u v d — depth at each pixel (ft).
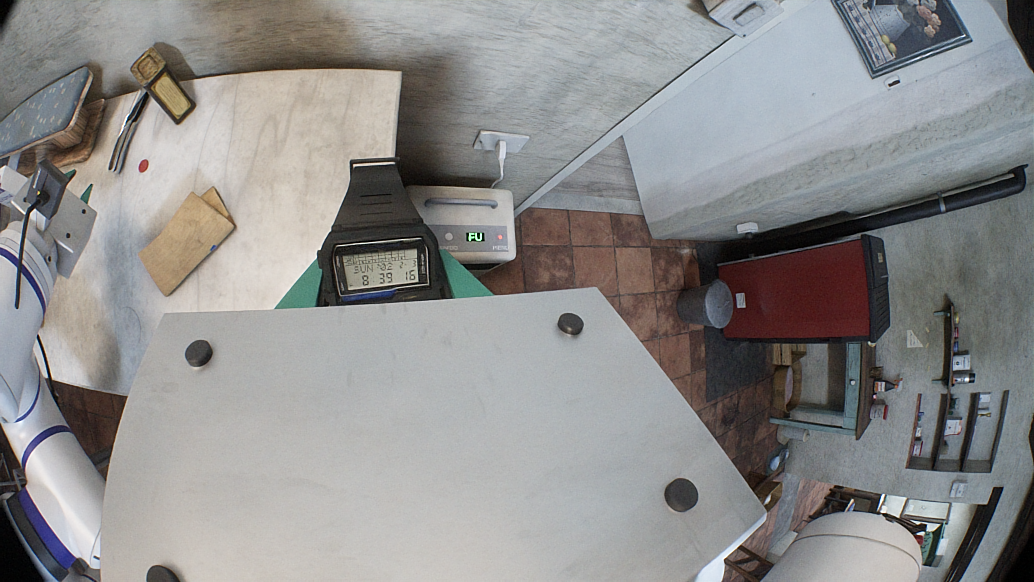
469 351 0.211
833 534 0.296
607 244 5.381
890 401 4.444
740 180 3.898
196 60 0.985
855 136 2.317
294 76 1.266
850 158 2.457
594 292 0.296
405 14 1.184
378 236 0.304
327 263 0.293
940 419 3.261
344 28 1.178
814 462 6.074
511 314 0.249
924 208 2.824
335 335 0.194
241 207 1.126
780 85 2.993
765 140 3.406
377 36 1.284
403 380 0.180
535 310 0.259
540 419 0.178
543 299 0.273
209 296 1.025
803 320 4.369
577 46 1.509
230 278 1.076
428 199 2.664
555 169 3.170
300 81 1.277
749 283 5.438
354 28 1.196
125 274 0.833
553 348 0.228
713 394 5.897
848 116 2.321
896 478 3.667
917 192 2.749
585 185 5.391
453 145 2.527
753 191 3.763
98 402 1.944
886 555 0.179
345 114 1.352
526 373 0.205
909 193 2.839
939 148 1.464
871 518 0.261
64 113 0.408
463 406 0.176
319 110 1.305
